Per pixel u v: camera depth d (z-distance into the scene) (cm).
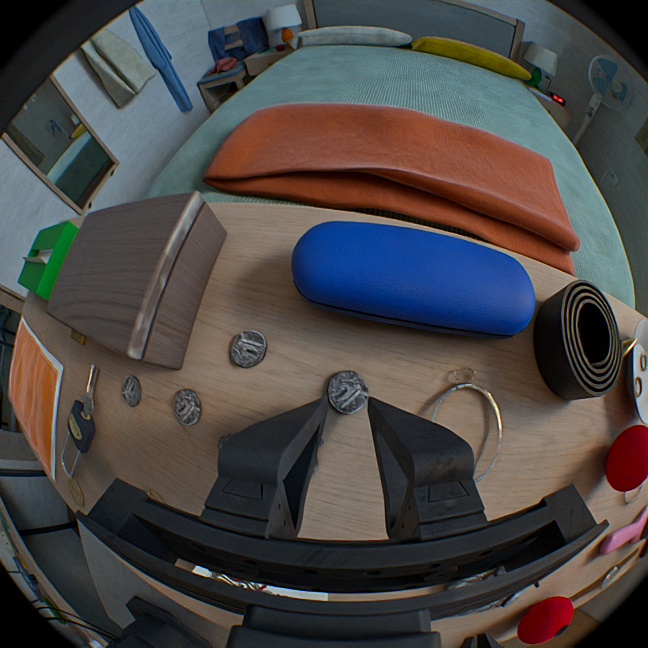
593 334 12.0
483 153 39.7
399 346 15.6
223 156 42.8
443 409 14.1
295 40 84.0
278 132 46.1
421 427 8.2
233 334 17.1
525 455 12.1
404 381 14.9
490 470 12.3
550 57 40.7
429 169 38.4
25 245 54.2
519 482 11.5
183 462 14.6
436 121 41.8
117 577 16.0
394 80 60.4
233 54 119.5
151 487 14.0
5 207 34.2
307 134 45.1
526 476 11.5
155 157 123.0
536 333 14.0
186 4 50.2
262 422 9.0
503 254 13.2
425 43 69.8
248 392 15.7
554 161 43.6
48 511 50.8
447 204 37.4
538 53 44.8
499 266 12.5
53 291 14.8
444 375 14.7
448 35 73.7
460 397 14.1
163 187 49.9
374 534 12.0
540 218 30.6
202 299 18.2
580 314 12.8
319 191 40.8
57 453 15.2
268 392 15.6
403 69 65.7
